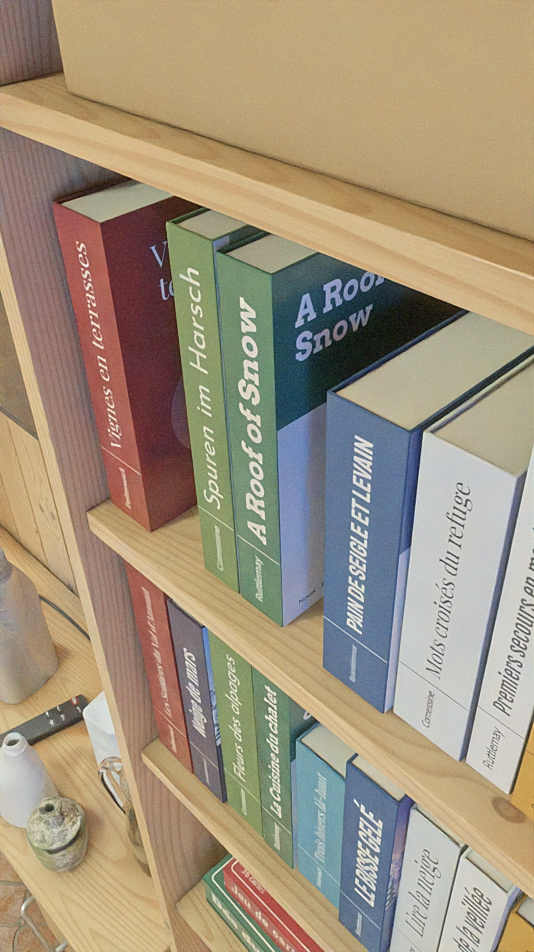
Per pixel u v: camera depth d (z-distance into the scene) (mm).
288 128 301
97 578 629
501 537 327
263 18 286
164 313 487
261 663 489
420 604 387
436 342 388
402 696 437
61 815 1215
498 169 248
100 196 464
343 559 408
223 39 304
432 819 497
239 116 317
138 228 447
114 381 500
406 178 273
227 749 670
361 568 400
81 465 566
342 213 277
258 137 315
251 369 397
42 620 1458
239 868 899
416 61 251
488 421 339
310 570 492
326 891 661
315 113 289
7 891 1730
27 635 1430
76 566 621
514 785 410
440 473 336
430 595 379
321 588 511
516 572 334
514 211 250
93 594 634
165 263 471
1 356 1167
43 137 394
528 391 355
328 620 446
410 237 261
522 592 337
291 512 449
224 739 665
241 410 420
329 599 435
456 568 356
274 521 447
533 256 245
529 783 390
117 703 719
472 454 320
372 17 255
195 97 330
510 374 362
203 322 409
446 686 403
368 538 384
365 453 357
